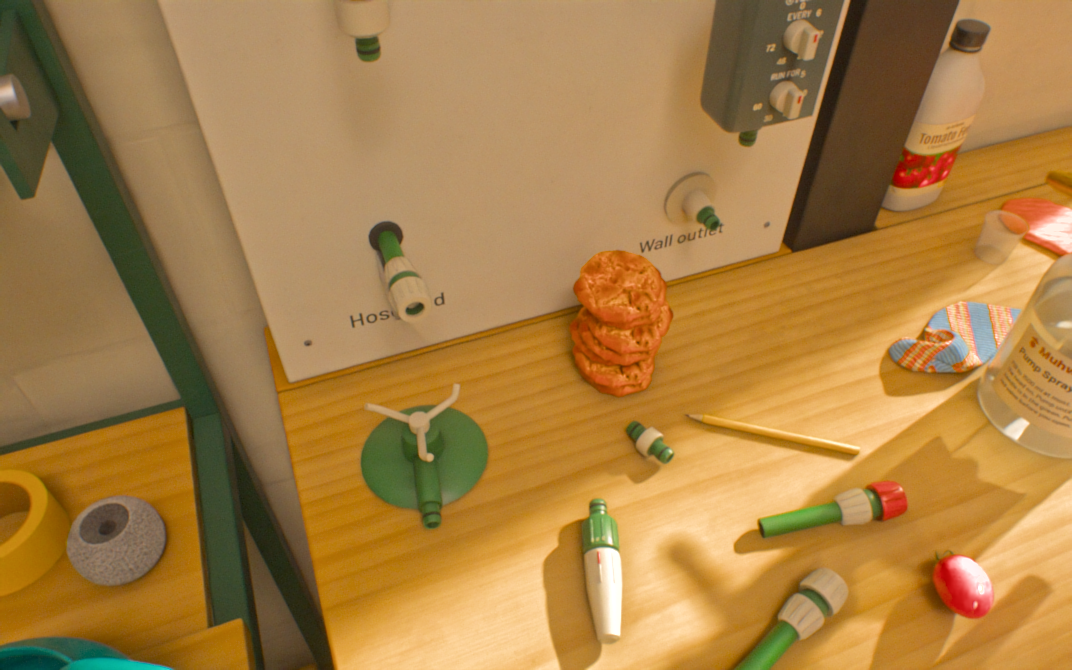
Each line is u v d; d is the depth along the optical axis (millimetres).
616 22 660
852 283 920
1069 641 627
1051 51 1042
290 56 579
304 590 1162
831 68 815
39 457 780
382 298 772
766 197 879
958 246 968
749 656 599
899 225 996
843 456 750
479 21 615
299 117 614
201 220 753
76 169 615
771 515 690
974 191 1048
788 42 597
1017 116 1110
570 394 800
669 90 729
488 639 625
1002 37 989
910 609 644
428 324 820
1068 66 1076
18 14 531
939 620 638
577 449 753
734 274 929
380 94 626
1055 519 704
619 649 620
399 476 717
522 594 652
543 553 678
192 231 758
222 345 865
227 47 558
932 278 927
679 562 673
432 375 817
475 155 699
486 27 621
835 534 692
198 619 667
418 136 665
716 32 624
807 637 628
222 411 862
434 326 825
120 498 685
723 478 732
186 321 790
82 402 847
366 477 724
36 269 725
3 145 433
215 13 540
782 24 593
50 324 769
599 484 726
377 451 737
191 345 781
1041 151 1116
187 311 818
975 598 596
